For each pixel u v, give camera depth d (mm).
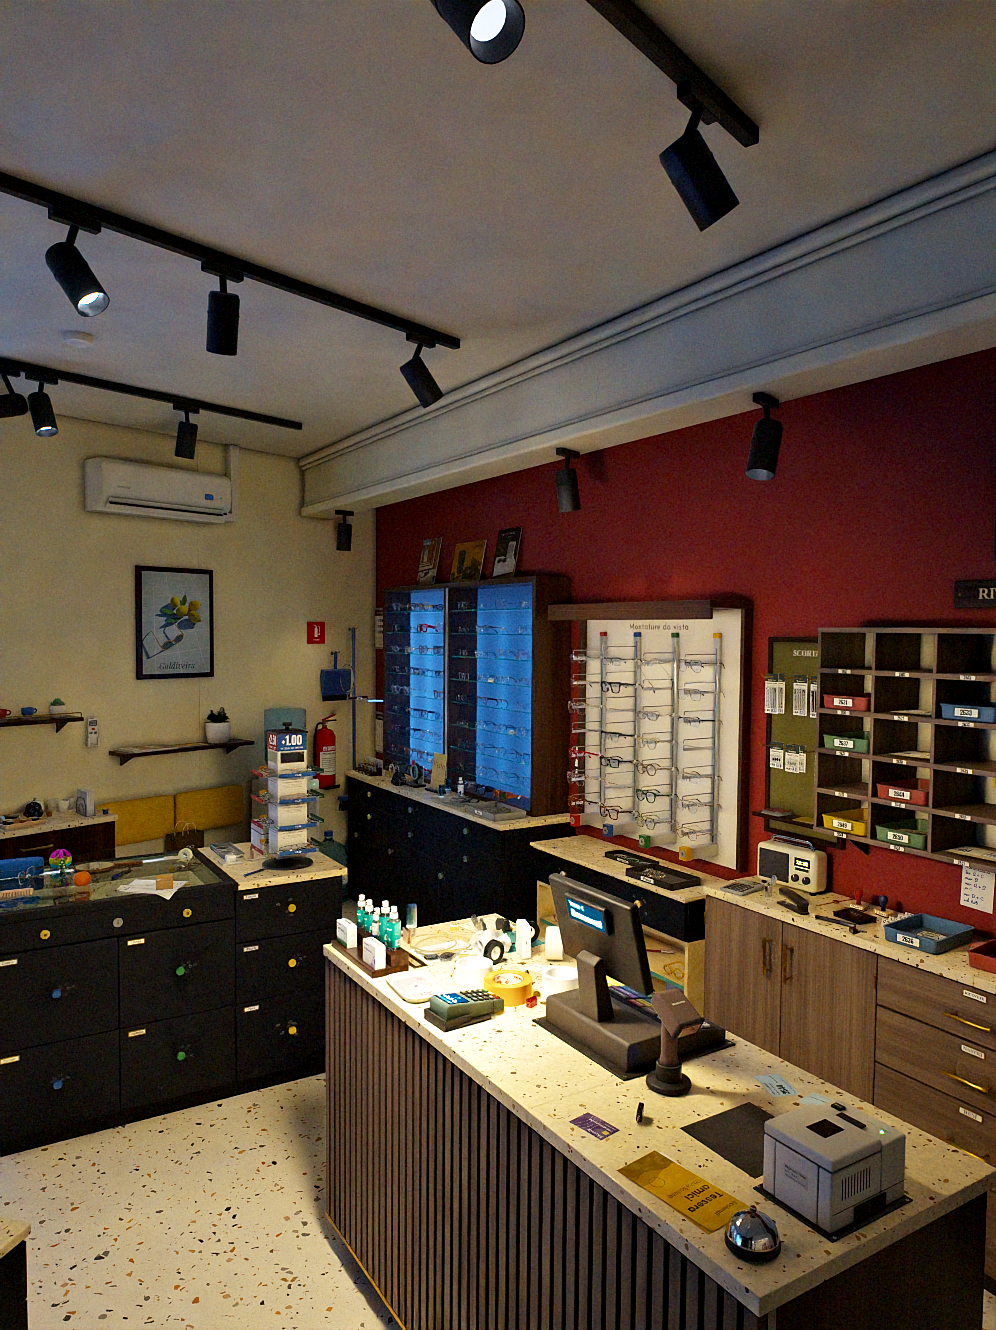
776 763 3514
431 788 5368
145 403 4675
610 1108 1833
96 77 1898
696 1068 2003
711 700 3847
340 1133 2700
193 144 2159
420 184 2344
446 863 4950
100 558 5155
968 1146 2588
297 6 1676
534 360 3764
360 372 4075
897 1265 1497
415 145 2155
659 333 3190
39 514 4892
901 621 3110
